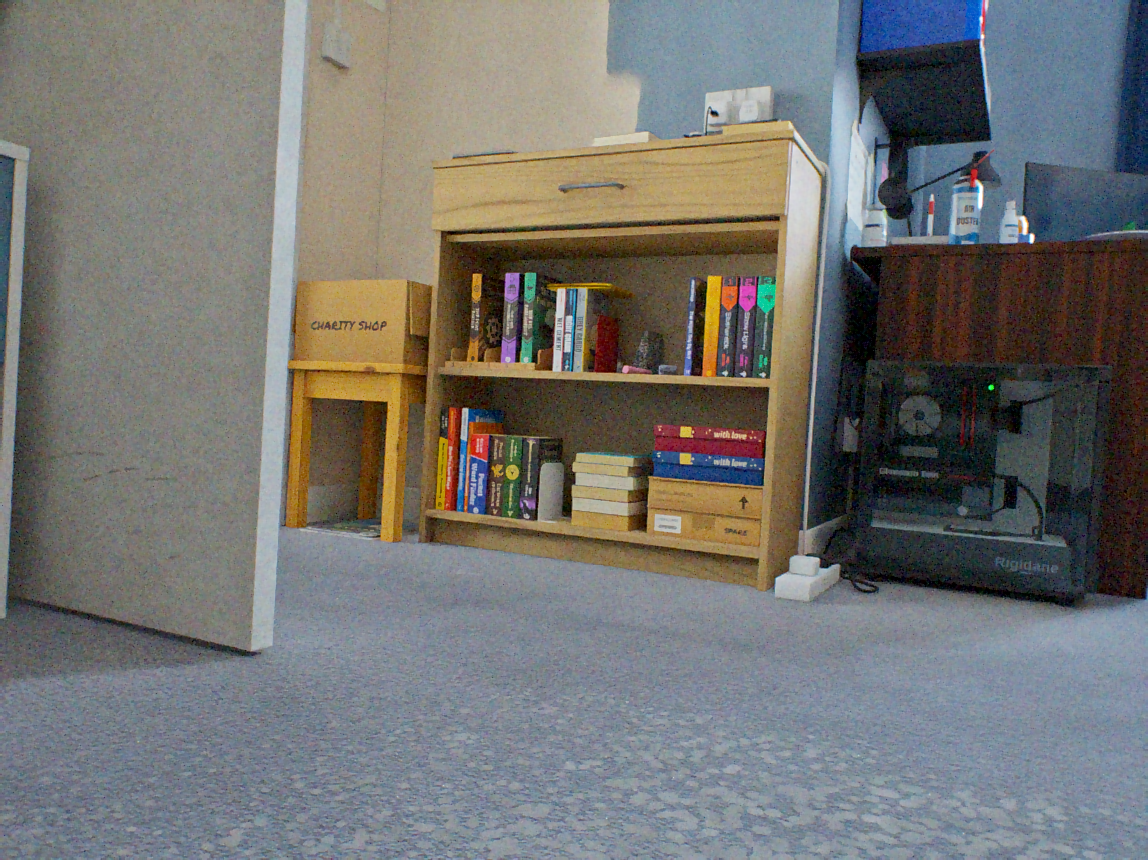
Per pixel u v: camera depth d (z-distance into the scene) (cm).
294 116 108.1
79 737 80.3
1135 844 71.1
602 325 191.4
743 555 170.8
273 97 106.4
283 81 106.2
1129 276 186.0
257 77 107.6
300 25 108.1
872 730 94.5
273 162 106.3
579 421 215.3
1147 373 184.4
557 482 201.4
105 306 119.5
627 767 80.7
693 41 205.7
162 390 114.3
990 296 197.6
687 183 174.6
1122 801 79.5
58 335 123.8
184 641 112.8
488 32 230.5
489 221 194.7
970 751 89.9
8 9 129.8
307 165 220.4
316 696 95.0
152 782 72.0
